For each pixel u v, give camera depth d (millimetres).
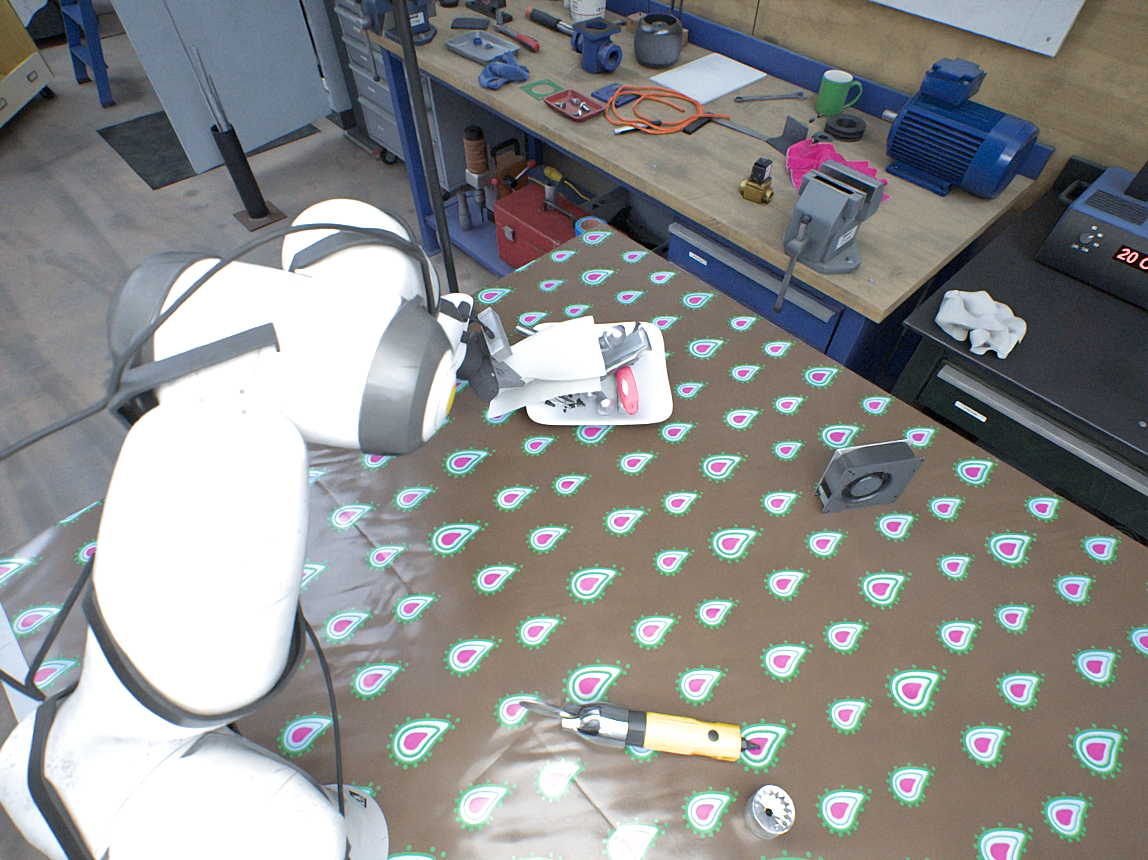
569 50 2057
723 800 747
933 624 887
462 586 909
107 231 2899
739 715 807
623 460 1053
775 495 1016
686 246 1649
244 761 434
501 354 933
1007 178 1488
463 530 965
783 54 1902
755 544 960
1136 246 1270
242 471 341
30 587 895
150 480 329
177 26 2671
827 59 1844
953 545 966
